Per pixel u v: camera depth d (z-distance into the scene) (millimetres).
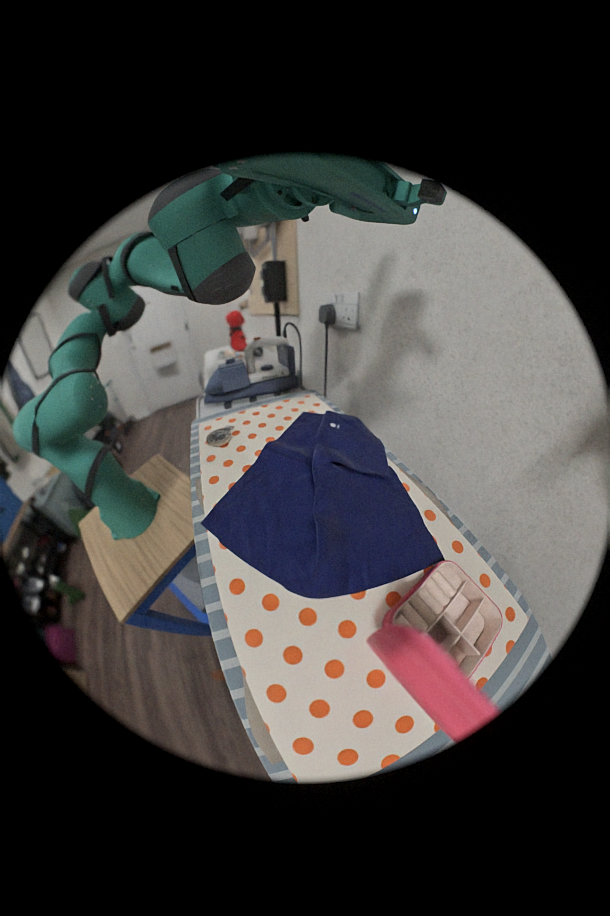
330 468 276
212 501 265
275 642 145
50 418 172
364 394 460
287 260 485
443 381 259
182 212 88
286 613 165
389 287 263
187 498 489
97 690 352
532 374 133
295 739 78
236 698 104
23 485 699
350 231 252
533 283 81
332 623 157
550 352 102
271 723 88
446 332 218
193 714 428
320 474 275
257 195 88
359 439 339
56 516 830
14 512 485
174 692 489
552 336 92
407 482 279
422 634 60
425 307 227
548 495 145
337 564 189
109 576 313
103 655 512
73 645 465
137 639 639
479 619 129
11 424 555
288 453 316
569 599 101
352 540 214
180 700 466
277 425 398
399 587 176
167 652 629
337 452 309
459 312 184
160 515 448
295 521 239
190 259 142
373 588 179
